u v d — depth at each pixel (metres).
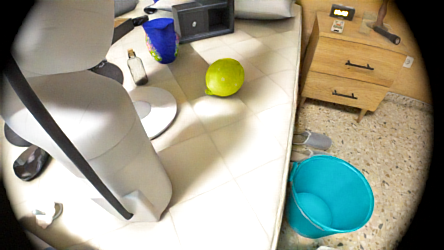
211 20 0.748
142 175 0.211
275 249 0.257
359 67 0.836
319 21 0.930
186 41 0.691
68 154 0.126
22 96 0.086
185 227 0.272
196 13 0.656
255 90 0.486
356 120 1.165
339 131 1.111
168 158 0.357
